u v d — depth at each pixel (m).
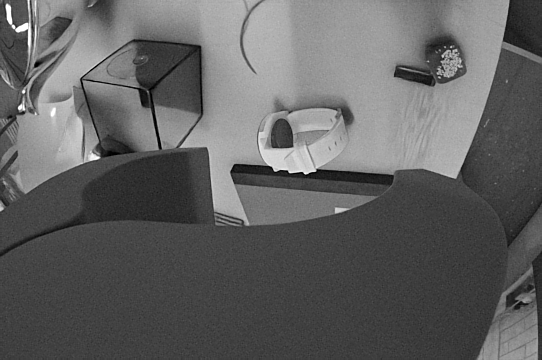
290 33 0.207
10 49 0.134
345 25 0.190
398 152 0.257
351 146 0.269
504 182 1.193
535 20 0.395
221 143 0.314
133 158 0.072
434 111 0.215
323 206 0.320
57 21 0.145
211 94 0.270
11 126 1.997
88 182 0.053
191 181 0.095
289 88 0.244
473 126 0.210
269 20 0.203
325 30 0.197
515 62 0.783
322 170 0.300
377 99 0.226
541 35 0.387
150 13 0.218
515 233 1.404
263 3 0.194
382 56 0.198
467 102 0.197
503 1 0.126
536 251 1.138
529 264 1.182
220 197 0.387
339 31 0.195
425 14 0.162
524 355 1.128
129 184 0.069
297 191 0.314
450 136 0.226
